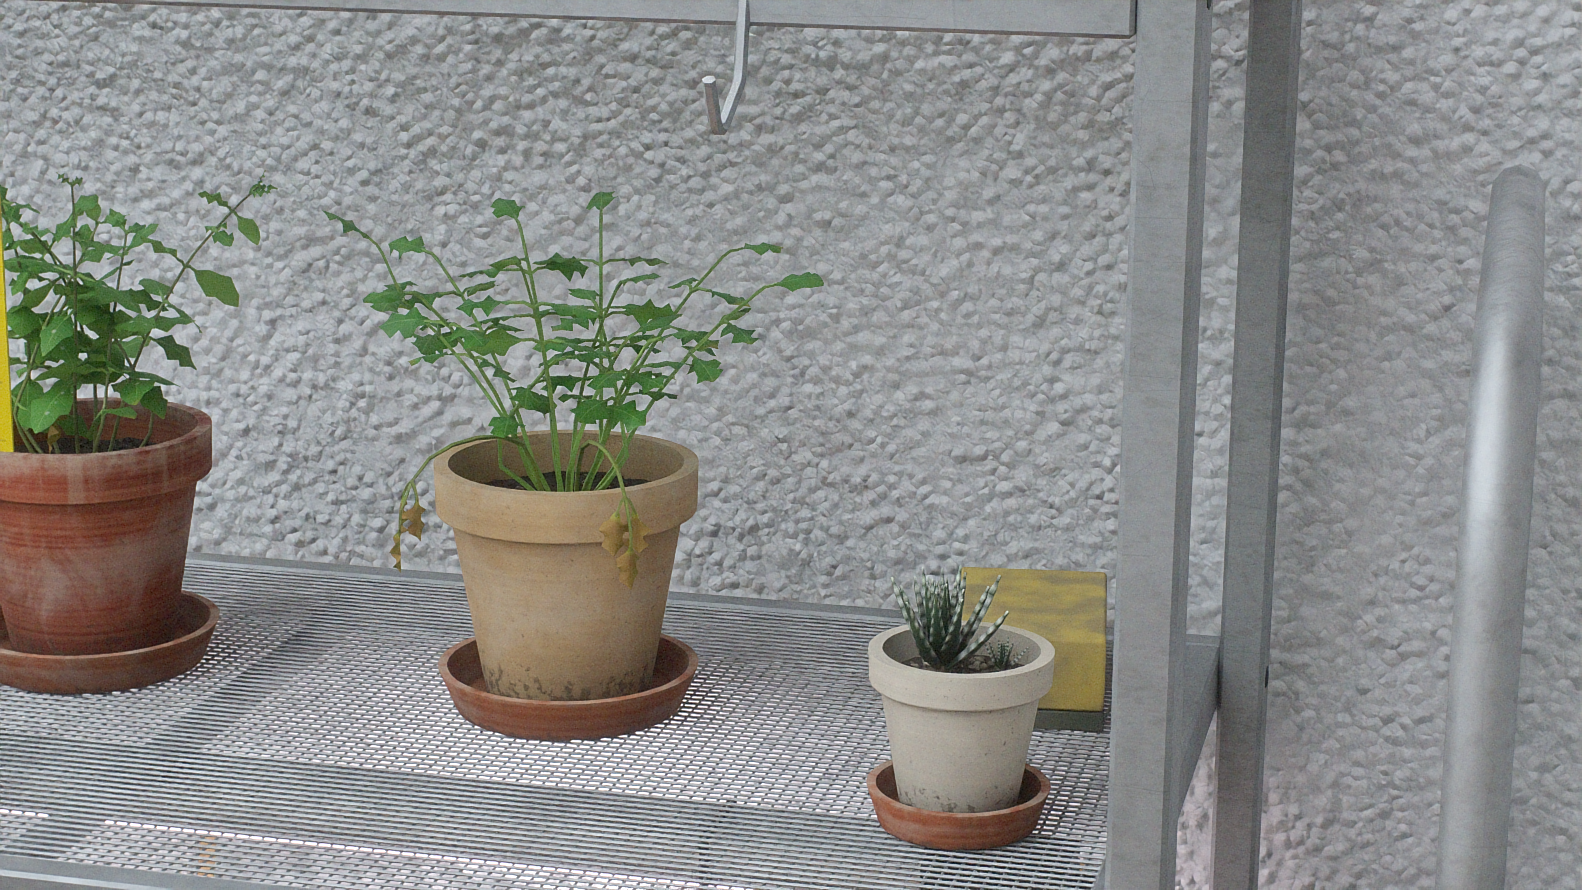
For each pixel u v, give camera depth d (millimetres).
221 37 1436
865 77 1363
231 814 1128
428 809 1135
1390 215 1320
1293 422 1353
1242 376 1288
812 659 1316
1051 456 1383
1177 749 968
